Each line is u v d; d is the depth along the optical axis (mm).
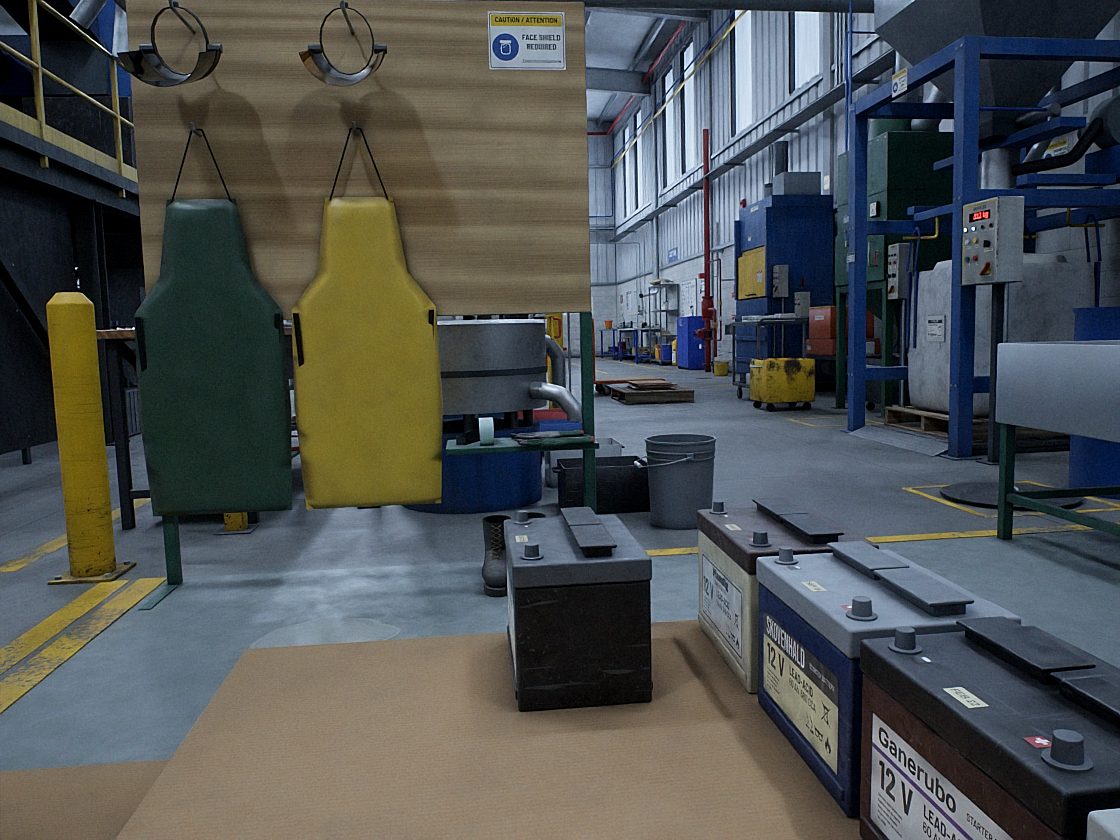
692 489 3440
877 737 719
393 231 2775
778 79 12741
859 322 6344
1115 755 528
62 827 1098
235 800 848
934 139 7187
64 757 1663
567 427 5621
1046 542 3089
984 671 665
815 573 945
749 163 14204
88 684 2023
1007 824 546
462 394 3782
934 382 5794
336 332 2778
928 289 5818
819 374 10818
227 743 971
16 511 4201
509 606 1195
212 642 2293
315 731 997
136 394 7707
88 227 6710
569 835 776
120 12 7006
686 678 1123
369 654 1237
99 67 9080
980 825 575
